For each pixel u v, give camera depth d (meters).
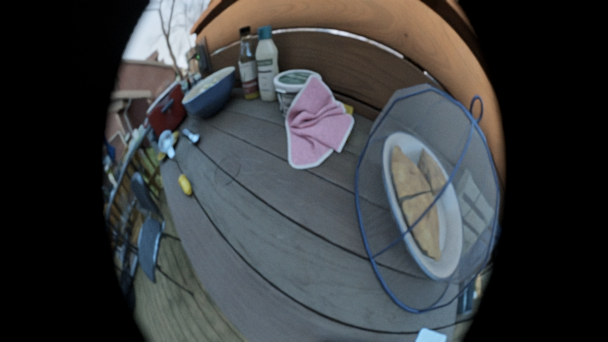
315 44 0.267
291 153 0.239
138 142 0.427
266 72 0.302
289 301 0.118
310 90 0.244
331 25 0.217
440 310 0.058
